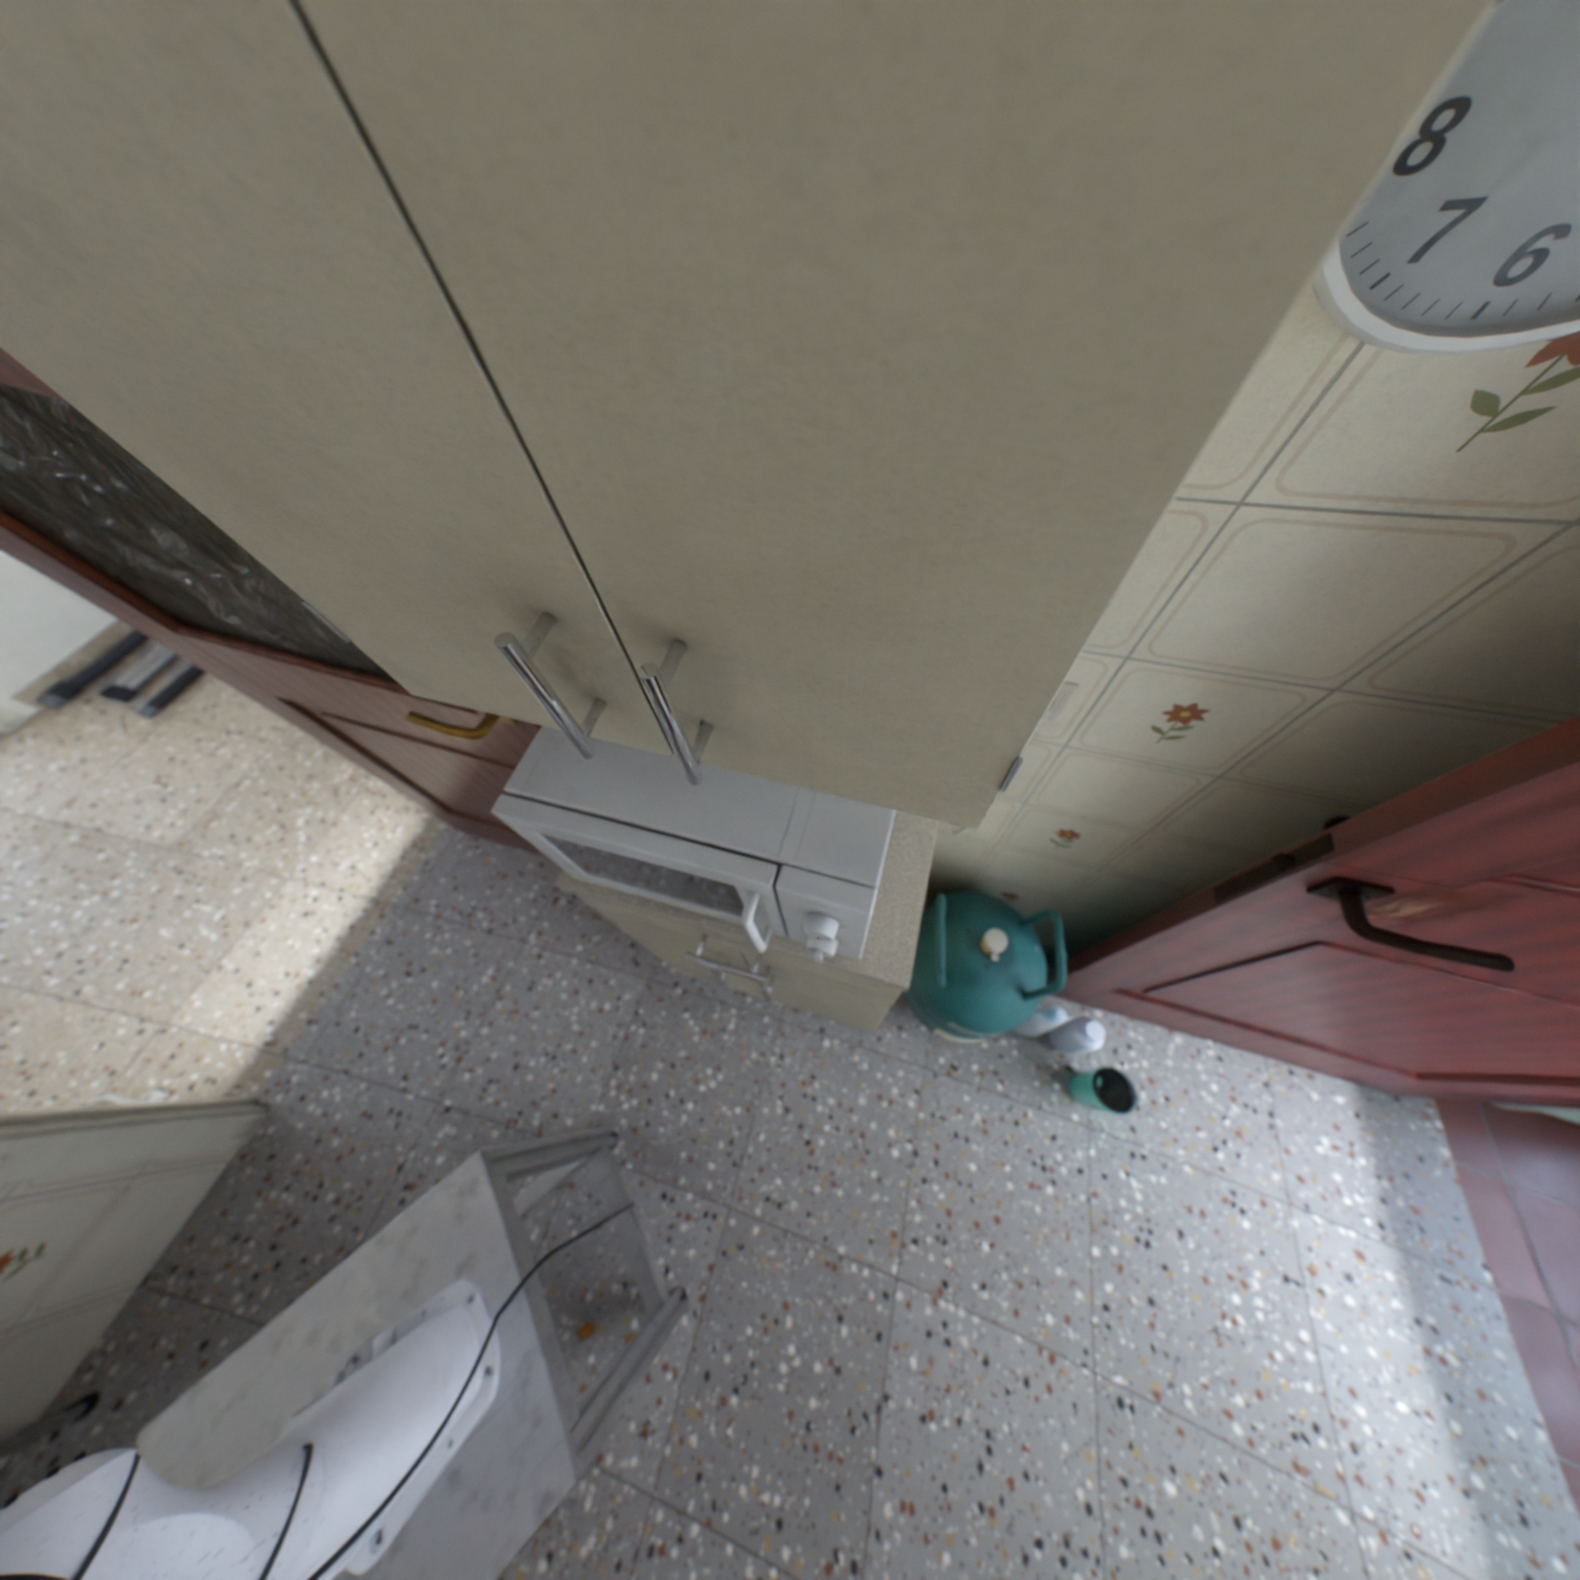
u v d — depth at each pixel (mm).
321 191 211
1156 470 202
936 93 149
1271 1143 1440
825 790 490
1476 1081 1215
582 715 500
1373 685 629
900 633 302
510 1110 1530
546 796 668
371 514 348
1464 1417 1253
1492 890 654
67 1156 1227
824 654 335
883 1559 1175
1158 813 936
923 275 176
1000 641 287
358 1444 732
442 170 193
